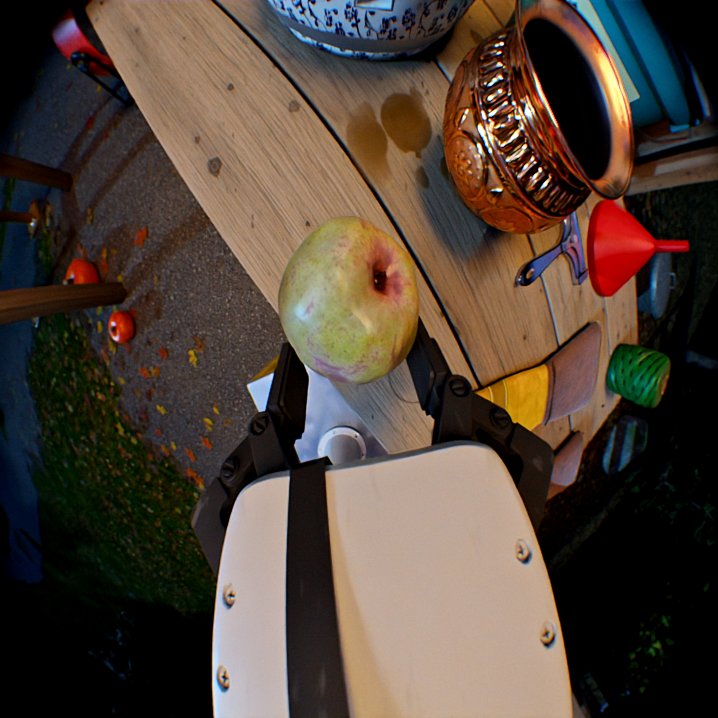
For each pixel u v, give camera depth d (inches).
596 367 8.52
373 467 2.19
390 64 5.23
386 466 2.17
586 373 8.55
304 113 5.58
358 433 17.24
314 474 2.18
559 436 10.87
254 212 6.33
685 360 65.47
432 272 7.46
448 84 5.53
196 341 36.72
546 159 2.71
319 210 6.56
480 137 3.28
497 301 7.99
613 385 9.54
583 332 8.31
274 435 2.89
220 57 4.40
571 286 8.14
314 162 6.11
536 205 3.52
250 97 5.14
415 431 9.23
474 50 2.70
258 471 2.54
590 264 7.72
